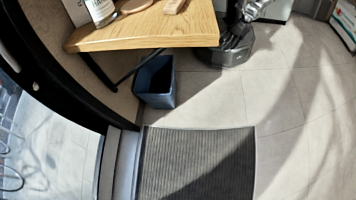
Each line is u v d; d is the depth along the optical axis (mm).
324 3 1182
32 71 229
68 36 313
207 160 634
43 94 270
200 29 234
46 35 219
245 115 803
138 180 550
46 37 220
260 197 338
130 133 802
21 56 179
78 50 289
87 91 401
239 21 627
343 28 926
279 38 1270
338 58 856
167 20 267
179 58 1238
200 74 1095
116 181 524
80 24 336
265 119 743
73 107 427
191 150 697
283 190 302
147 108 939
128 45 261
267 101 833
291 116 688
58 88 350
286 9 1212
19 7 103
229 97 922
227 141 701
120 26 281
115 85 521
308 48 1097
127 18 302
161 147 727
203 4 301
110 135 667
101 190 368
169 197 461
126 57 730
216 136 740
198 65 1159
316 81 797
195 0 321
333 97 598
